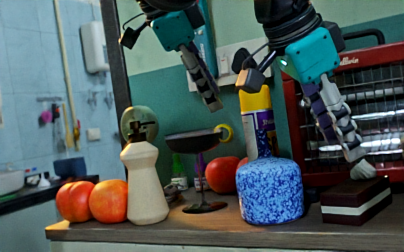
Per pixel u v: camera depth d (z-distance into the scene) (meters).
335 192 0.526
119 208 0.691
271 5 0.440
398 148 0.671
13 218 2.035
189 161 0.983
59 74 3.020
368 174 0.566
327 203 0.529
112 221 0.698
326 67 0.458
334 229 0.506
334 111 0.481
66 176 2.571
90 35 3.168
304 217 0.577
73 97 3.116
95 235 0.692
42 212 2.190
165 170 1.021
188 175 0.989
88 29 3.172
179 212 0.722
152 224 0.665
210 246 0.587
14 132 2.630
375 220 0.517
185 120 0.978
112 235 0.672
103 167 3.314
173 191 0.804
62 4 3.129
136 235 0.647
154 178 0.677
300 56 0.448
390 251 0.464
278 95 0.859
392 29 0.742
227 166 0.800
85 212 0.739
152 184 0.670
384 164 0.617
